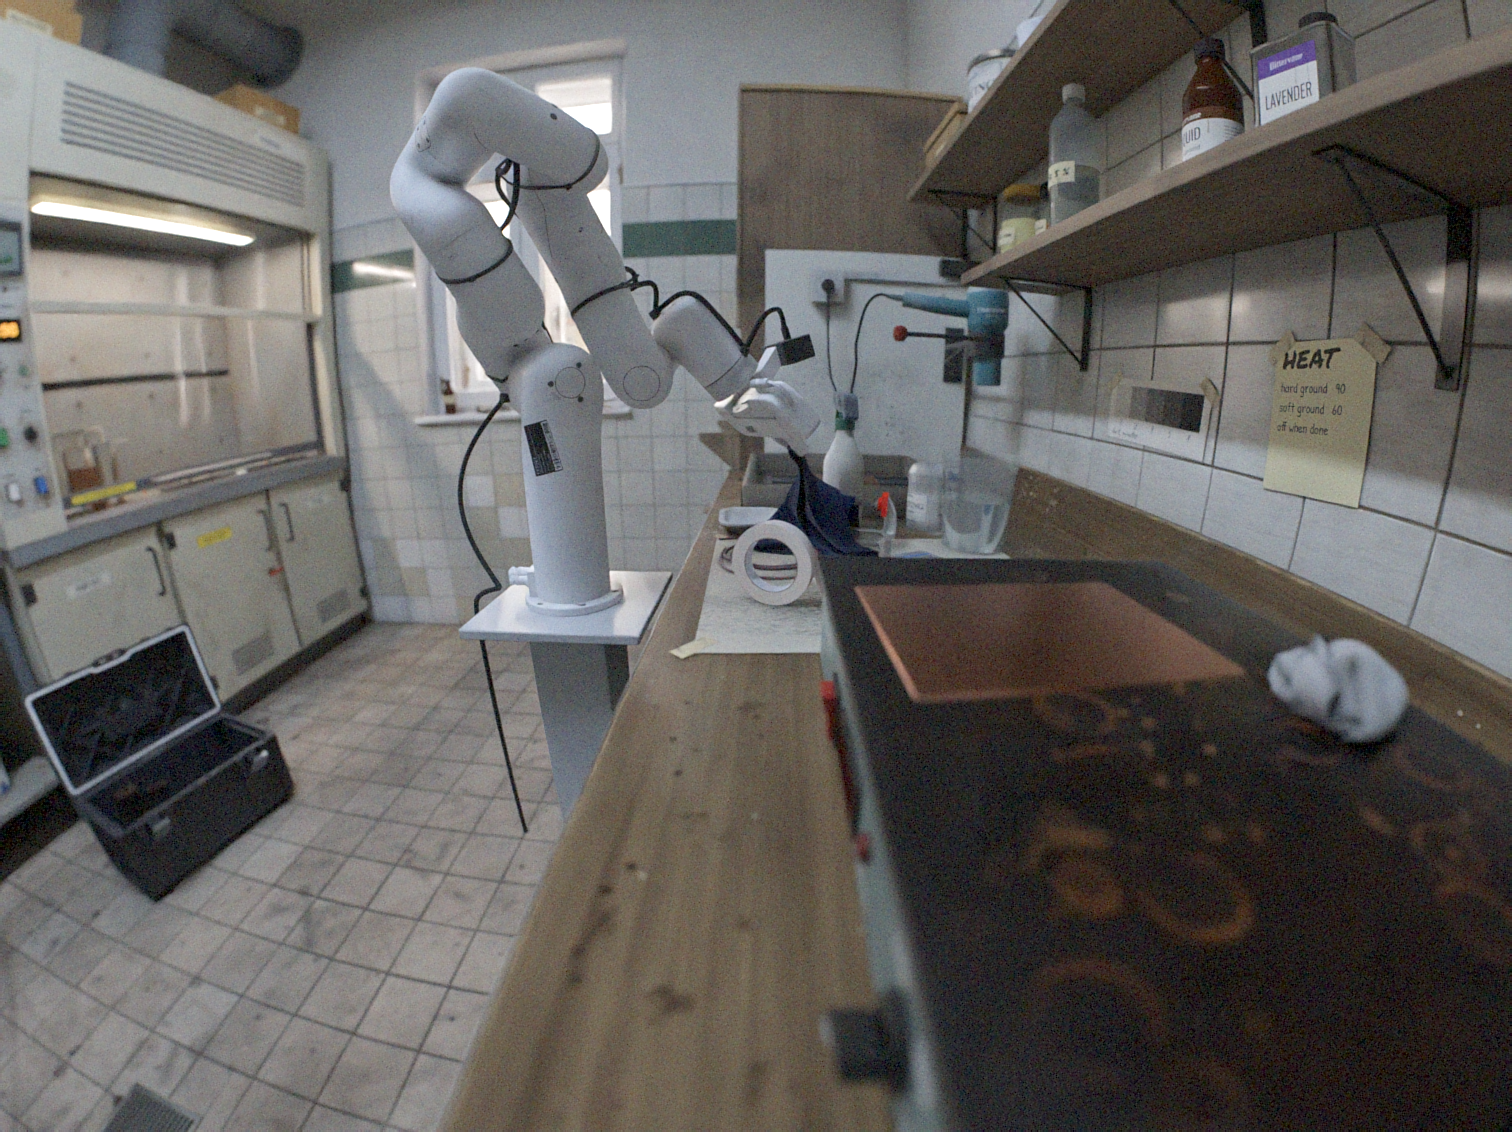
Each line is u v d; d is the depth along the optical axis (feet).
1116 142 2.341
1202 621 1.084
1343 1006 0.295
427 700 6.671
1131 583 1.323
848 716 0.990
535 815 4.893
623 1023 0.640
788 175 4.522
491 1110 0.501
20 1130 1.156
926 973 0.405
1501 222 0.711
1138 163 2.203
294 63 5.924
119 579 4.121
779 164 4.489
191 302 6.133
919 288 4.632
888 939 0.586
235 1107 1.957
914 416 4.989
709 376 2.301
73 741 3.175
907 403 4.953
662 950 0.759
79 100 2.621
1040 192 2.533
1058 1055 0.322
